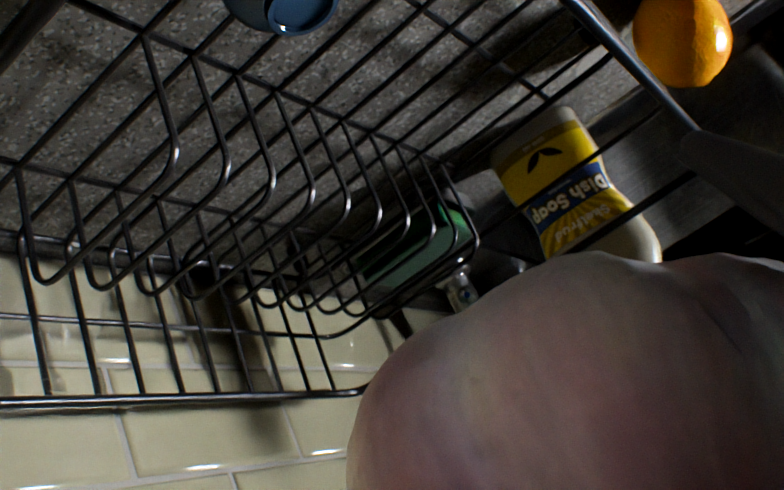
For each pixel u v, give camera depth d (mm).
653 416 57
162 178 329
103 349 505
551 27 533
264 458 559
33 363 461
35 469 421
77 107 382
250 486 532
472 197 707
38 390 450
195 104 451
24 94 393
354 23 412
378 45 438
